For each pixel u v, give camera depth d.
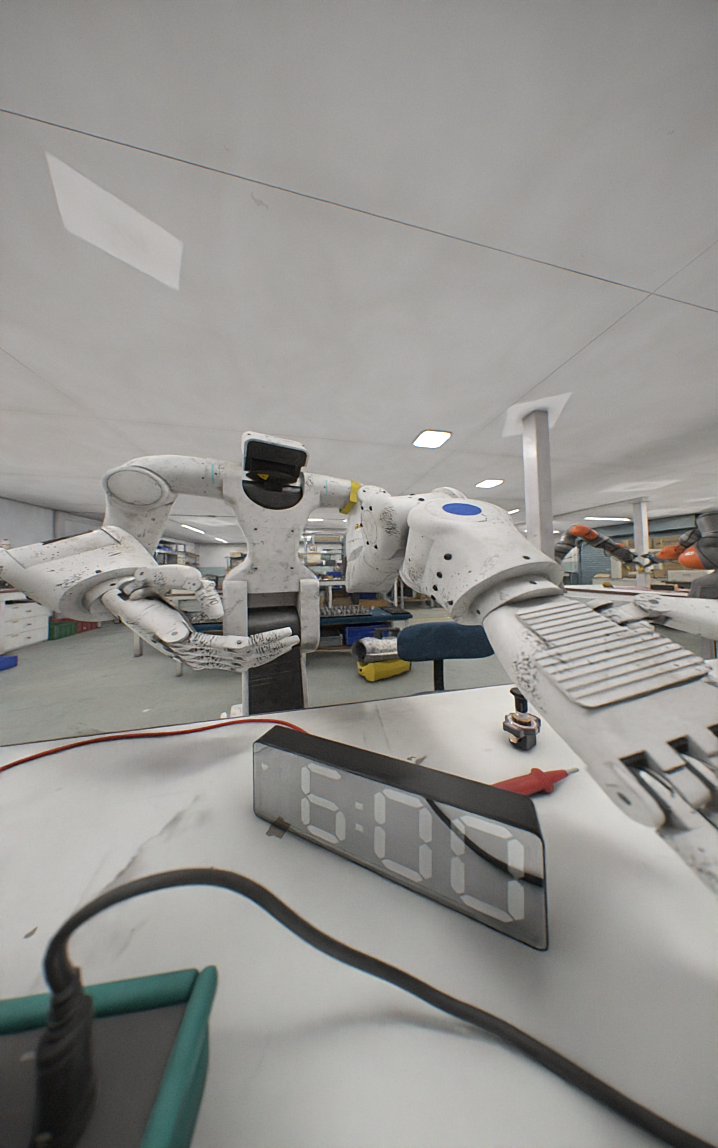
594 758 0.091
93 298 0.893
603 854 0.147
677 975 0.103
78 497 3.260
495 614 0.146
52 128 0.550
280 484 0.570
